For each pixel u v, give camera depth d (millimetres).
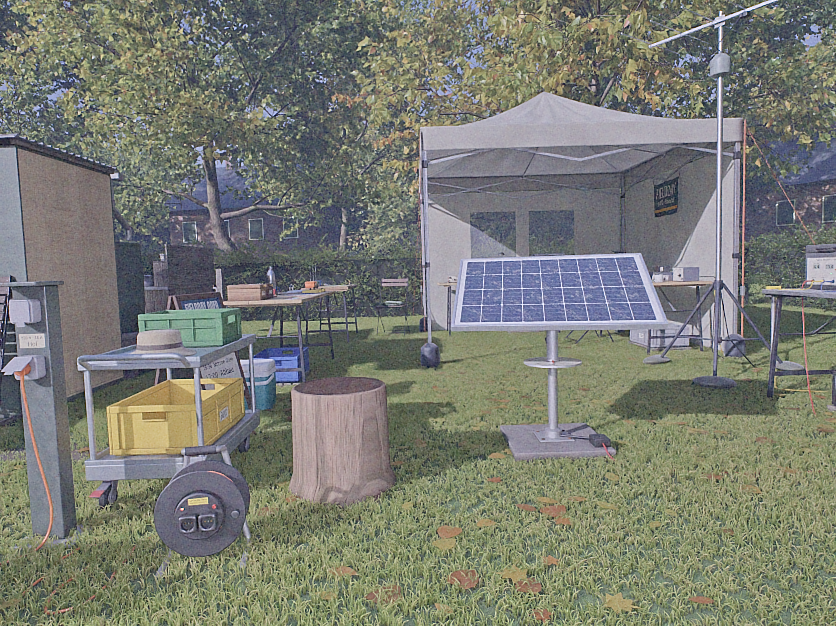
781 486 2344
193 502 1823
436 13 19851
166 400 2940
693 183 6318
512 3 18647
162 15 20166
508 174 8257
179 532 1793
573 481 2473
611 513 2144
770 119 15936
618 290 2836
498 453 2850
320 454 2332
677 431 3126
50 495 2022
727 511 2113
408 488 2439
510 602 1590
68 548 2028
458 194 8400
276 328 9646
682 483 2390
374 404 2395
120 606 1661
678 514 2141
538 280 2997
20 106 24469
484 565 1828
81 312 4547
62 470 2079
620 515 2131
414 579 1758
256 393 3911
